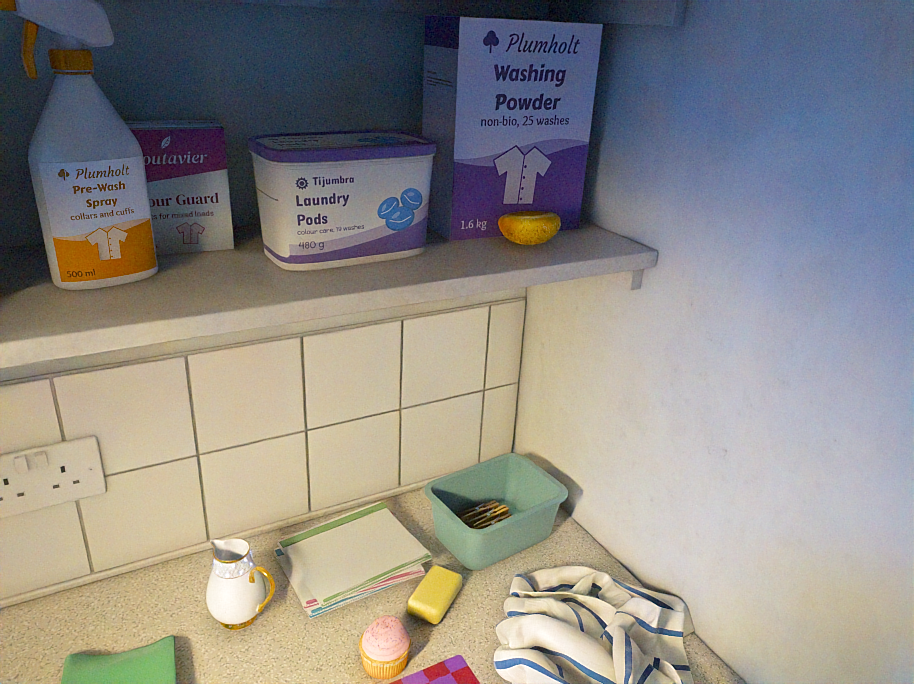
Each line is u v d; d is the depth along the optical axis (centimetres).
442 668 86.4
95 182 63.7
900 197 61.8
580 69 85.7
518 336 117.3
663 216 86.6
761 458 79.6
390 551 100.3
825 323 70.0
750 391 79.4
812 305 70.9
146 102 78.8
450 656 88.2
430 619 92.0
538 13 95.4
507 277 77.9
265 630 90.5
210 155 75.3
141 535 97.8
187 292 67.6
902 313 63.3
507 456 113.9
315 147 71.9
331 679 84.3
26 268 71.4
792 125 69.6
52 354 58.2
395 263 78.4
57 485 88.5
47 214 63.2
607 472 104.7
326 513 111.3
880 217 63.6
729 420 82.8
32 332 58.0
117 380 88.0
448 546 104.7
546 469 119.2
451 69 80.3
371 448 111.4
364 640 84.9
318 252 74.1
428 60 85.3
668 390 90.7
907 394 64.1
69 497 89.9
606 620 89.5
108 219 65.4
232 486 101.9
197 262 75.5
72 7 59.2
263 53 82.7
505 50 80.5
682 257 85.0
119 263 67.4
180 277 71.2
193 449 96.6
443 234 88.6
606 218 95.7
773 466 78.3
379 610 94.4
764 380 77.5
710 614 90.8
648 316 91.7
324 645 88.8
